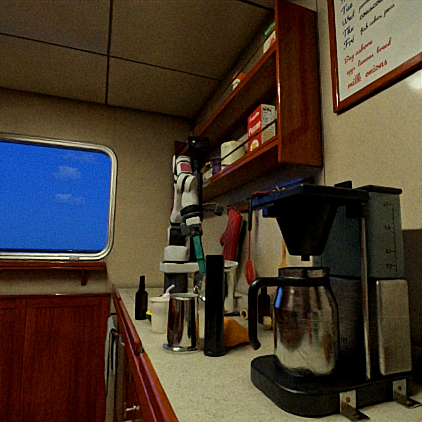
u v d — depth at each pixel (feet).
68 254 5.980
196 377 1.898
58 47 4.680
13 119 5.908
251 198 4.149
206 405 1.548
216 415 1.453
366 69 2.405
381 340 1.639
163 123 6.998
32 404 5.477
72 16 4.042
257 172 3.772
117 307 4.226
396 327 1.675
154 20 4.111
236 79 4.096
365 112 2.430
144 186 6.682
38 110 6.087
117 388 5.408
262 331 3.037
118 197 6.459
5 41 4.532
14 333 5.493
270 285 1.789
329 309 1.648
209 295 2.345
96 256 6.159
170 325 2.418
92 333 5.970
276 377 1.630
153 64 5.111
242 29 4.258
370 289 1.718
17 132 5.908
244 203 4.344
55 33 4.369
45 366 5.621
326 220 1.734
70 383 5.734
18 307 5.562
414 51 2.018
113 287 5.624
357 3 2.522
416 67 2.006
